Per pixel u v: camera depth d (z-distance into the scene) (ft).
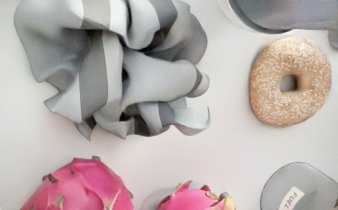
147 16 1.066
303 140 1.502
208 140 1.377
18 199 1.231
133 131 1.220
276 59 1.279
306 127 1.489
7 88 1.131
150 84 1.110
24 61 1.125
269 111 1.329
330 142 1.545
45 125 1.193
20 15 1.022
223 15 1.267
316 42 1.400
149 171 1.341
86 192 1.035
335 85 1.476
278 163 1.496
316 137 1.517
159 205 1.334
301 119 1.366
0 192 1.208
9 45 1.102
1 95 1.132
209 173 1.416
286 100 1.336
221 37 1.286
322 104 1.376
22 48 1.114
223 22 1.274
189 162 1.379
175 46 1.181
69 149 1.236
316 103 1.357
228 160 1.425
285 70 1.299
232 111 1.374
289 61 1.285
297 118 1.358
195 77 1.157
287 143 1.483
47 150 1.216
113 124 1.117
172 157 1.353
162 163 1.348
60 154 1.232
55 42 1.108
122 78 1.147
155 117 1.105
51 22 0.992
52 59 1.135
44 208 1.042
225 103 1.357
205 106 1.337
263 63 1.292
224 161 1.421
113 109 1.143
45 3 1.008
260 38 1.329
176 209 1.222
